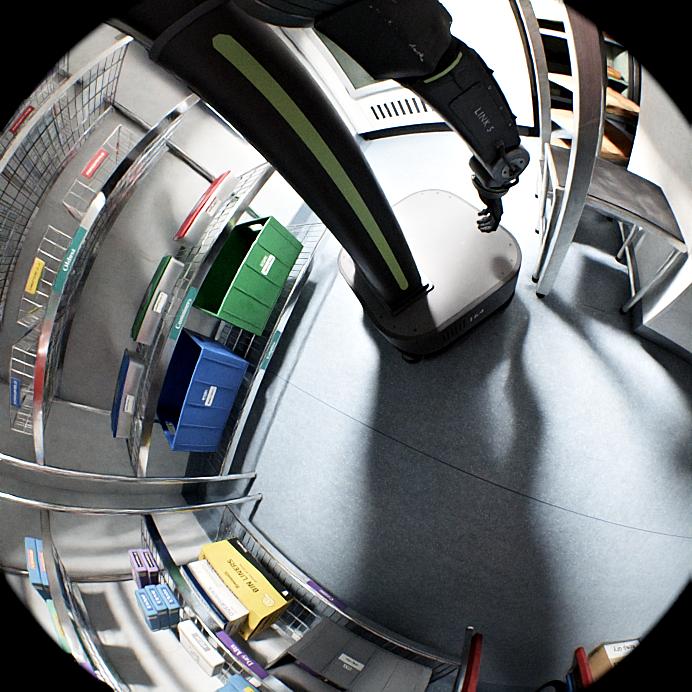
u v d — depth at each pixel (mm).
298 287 826
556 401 493
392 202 992
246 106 129
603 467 347
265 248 729
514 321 616
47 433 359
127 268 599
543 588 289
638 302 338
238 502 755
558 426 471
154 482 510
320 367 912
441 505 570
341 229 319
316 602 602
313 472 798
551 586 277
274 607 396
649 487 202
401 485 646
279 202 1062
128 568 357
